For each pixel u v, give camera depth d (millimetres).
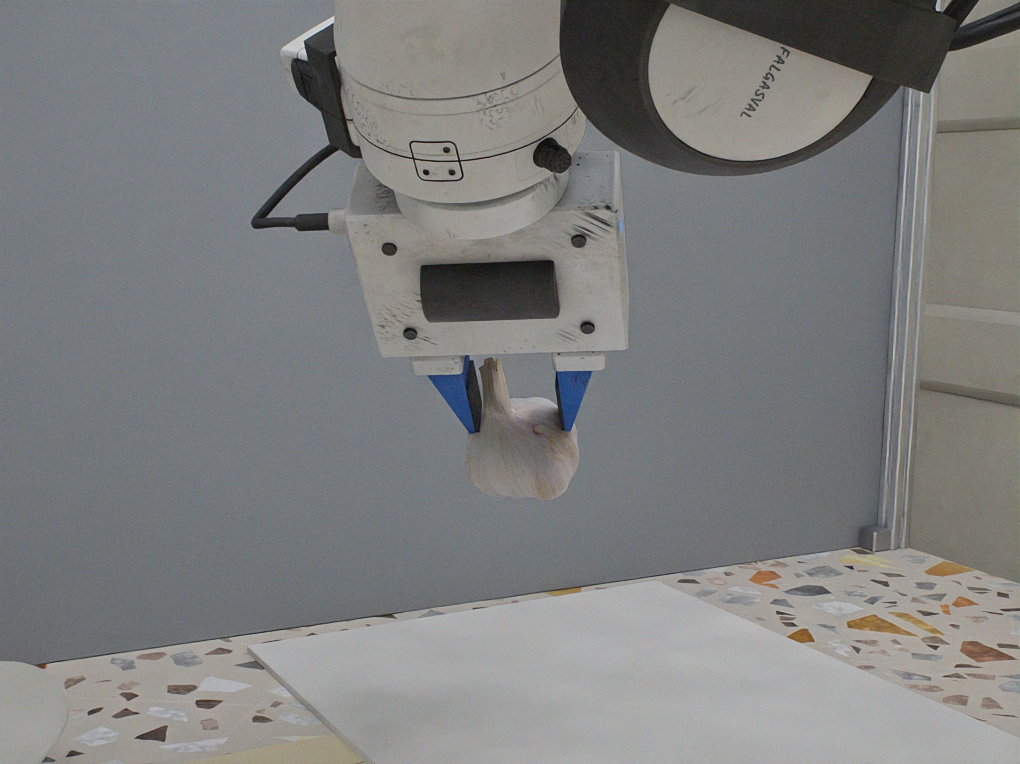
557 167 460
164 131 773
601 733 685
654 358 965
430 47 427
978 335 1680
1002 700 756
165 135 773
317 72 476
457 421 893
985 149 1665
